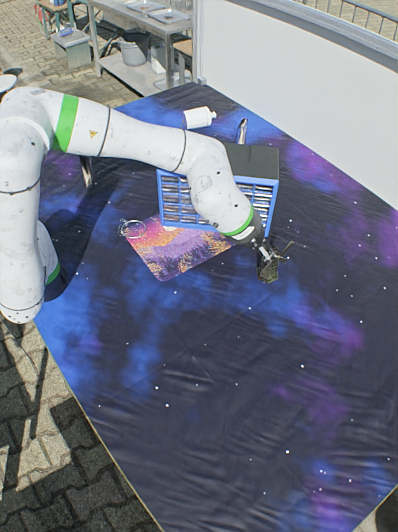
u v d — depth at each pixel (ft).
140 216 4.623
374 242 4.388
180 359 3.490
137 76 11.066
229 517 2.637
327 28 4.119
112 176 5.095
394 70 3.838
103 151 2.758
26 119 2.239
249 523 2.604
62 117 2.509
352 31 3.873
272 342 3.597
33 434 5.376
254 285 4.006
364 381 3.329
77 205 4.748
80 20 16.868
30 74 13.007
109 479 5.017
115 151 2.790
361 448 2.945
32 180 2.204
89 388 3.298
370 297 3.906
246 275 4.086
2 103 2.379
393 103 4.066
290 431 3.067
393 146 4.354
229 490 2.771
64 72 12.884
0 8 19.968
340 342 3.586
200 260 4.198
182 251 4.276
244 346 3.573
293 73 5.069
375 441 2.975
